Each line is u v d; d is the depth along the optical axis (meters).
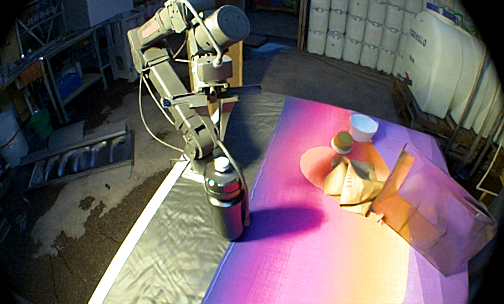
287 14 5.996
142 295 0.414
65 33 2.329
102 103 2.469
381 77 3.063
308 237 0.520
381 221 0.528
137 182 1.641
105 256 1.214
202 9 0.355
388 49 2.909
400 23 2.553
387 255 0.469
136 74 2.761
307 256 0.487
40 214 1.361
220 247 0.507
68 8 2.145
